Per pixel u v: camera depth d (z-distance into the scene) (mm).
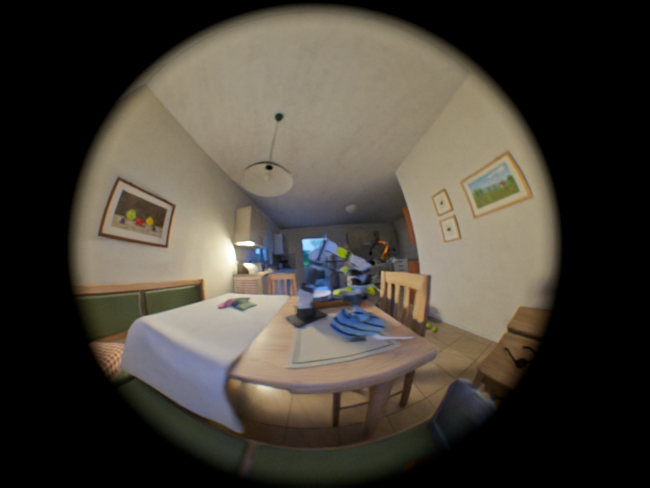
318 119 906
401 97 504
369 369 178
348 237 4490
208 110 499
